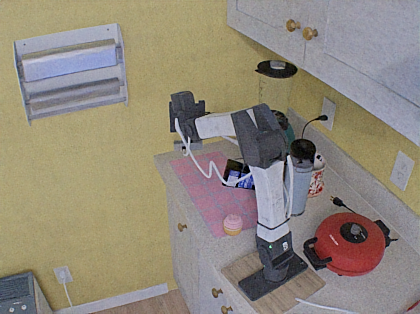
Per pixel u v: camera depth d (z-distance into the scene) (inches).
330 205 49.02
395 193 44.73
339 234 39.78
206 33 51.40
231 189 51.61
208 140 61.41
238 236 44.44
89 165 55.03
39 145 50.00
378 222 42.05
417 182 40.80
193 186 52.05
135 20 46.49
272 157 32.50
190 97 41.00
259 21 43.24
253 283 37.40
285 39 39.18
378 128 45.61
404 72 25.62
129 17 45.95
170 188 51.98
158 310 74.11
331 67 33.27
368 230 40.14
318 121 57.76
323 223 41.70
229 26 52.16
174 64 52.06
